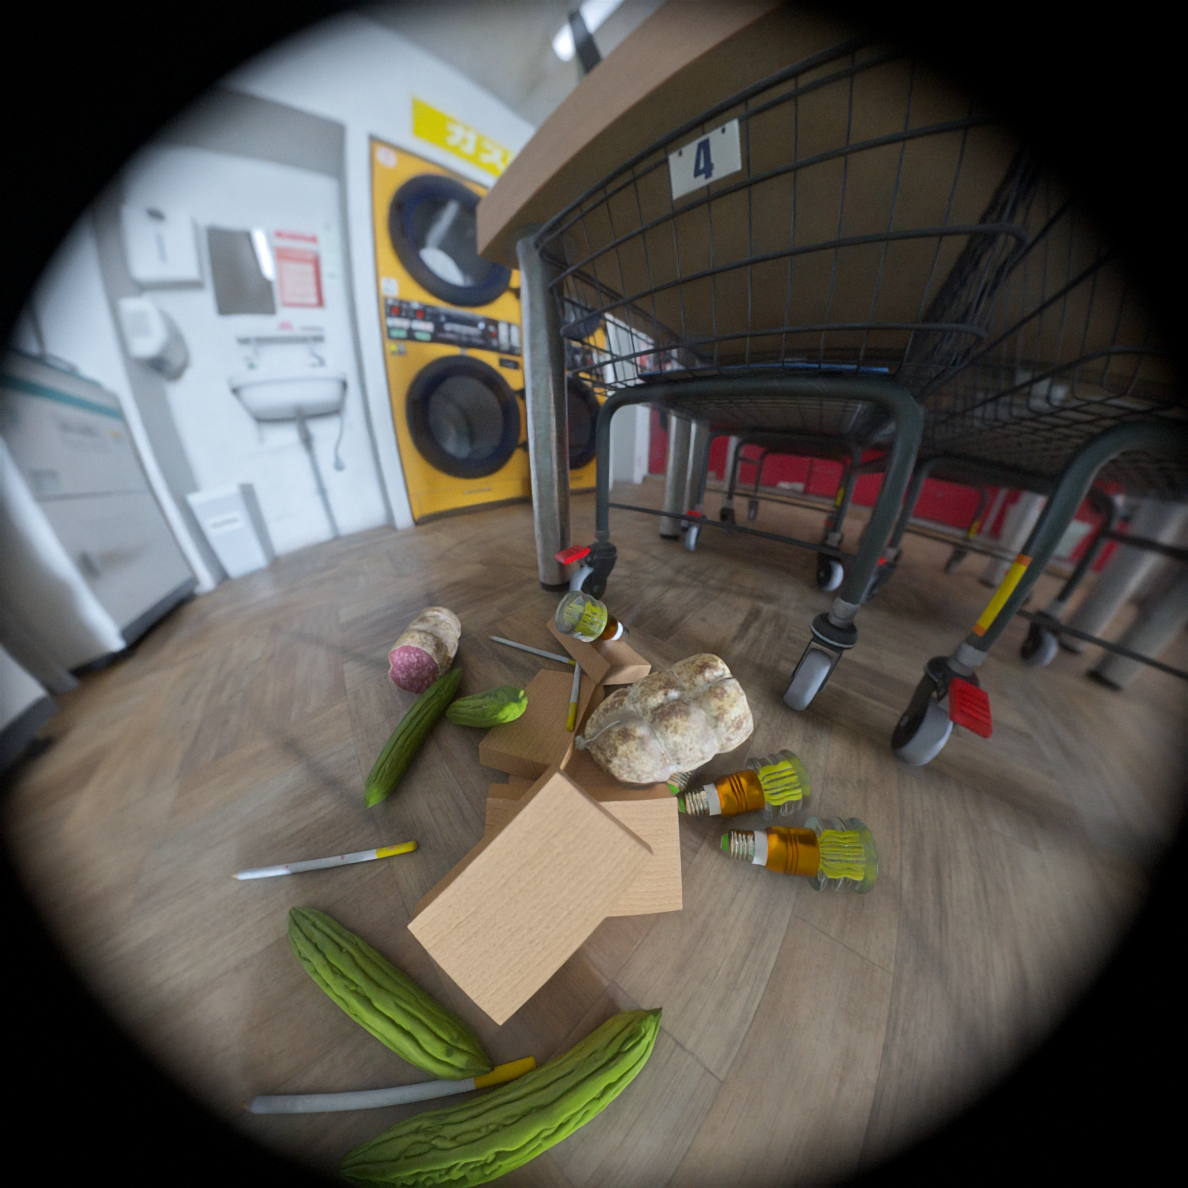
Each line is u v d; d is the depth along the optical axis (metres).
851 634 0.253
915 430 0.154
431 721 0.281
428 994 0.091
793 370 0.223
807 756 0.244
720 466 2.551
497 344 1.237
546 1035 0.080
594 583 0.519
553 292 0.298
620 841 0.134
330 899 0.126
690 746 0.177
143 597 0.368
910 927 0.092
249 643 0.410
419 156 0.518
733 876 0.160
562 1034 0.081
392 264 0.726
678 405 0.450
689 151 0.108
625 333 2.319
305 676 0.347
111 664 0.278
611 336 1.756
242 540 0.782
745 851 0.160
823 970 0.091
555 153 0.153
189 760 0.182
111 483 0.287
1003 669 0.290
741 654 0.409
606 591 0.610
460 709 0.262
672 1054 0.069
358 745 0.258
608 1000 0.098
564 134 0.135
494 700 0.195
